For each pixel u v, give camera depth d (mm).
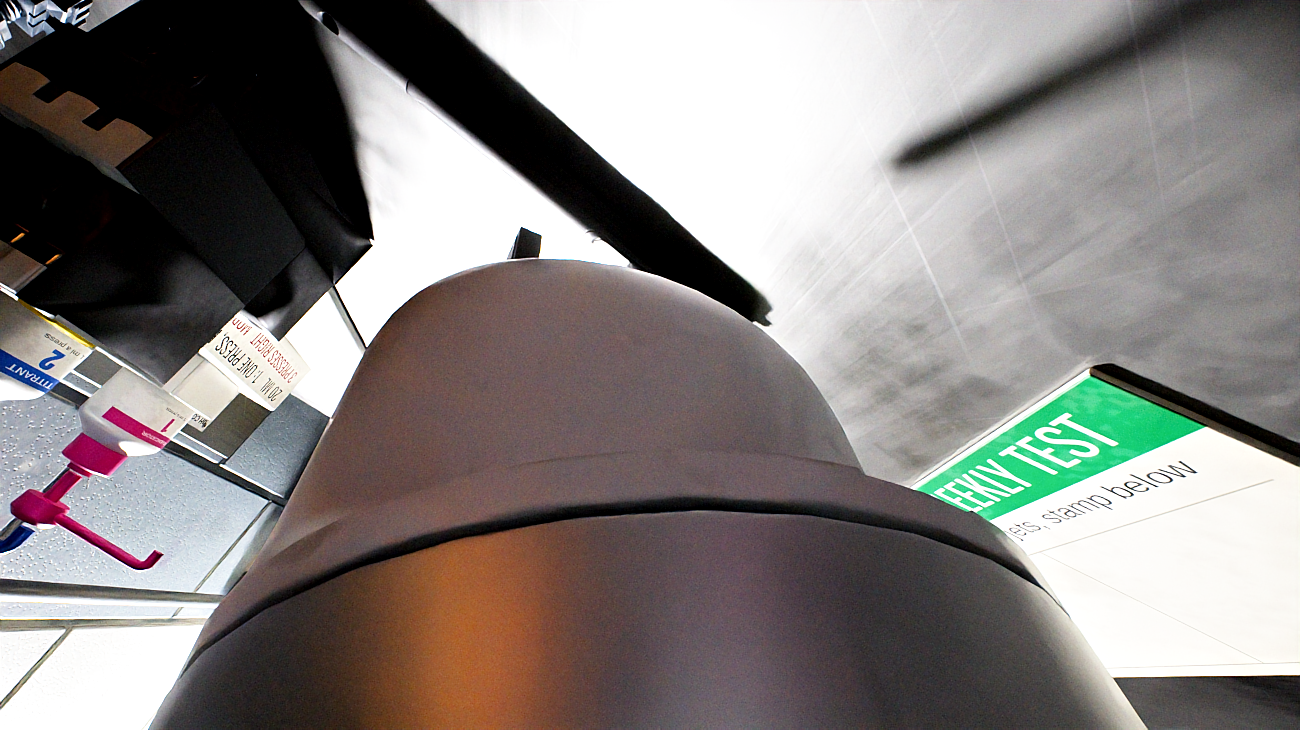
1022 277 106
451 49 129
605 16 104
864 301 130
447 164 166
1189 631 169
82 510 583
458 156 160
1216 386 104
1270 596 139
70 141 139
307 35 150
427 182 179
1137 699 230
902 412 155
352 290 297
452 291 72
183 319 173
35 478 513
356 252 228
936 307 121
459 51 128
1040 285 105
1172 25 69
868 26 85
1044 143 86
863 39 87
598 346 62
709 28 97
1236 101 72
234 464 782
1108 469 131
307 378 590
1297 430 104
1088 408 120
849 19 86
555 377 57
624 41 107
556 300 68
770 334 156
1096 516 147
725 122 110
